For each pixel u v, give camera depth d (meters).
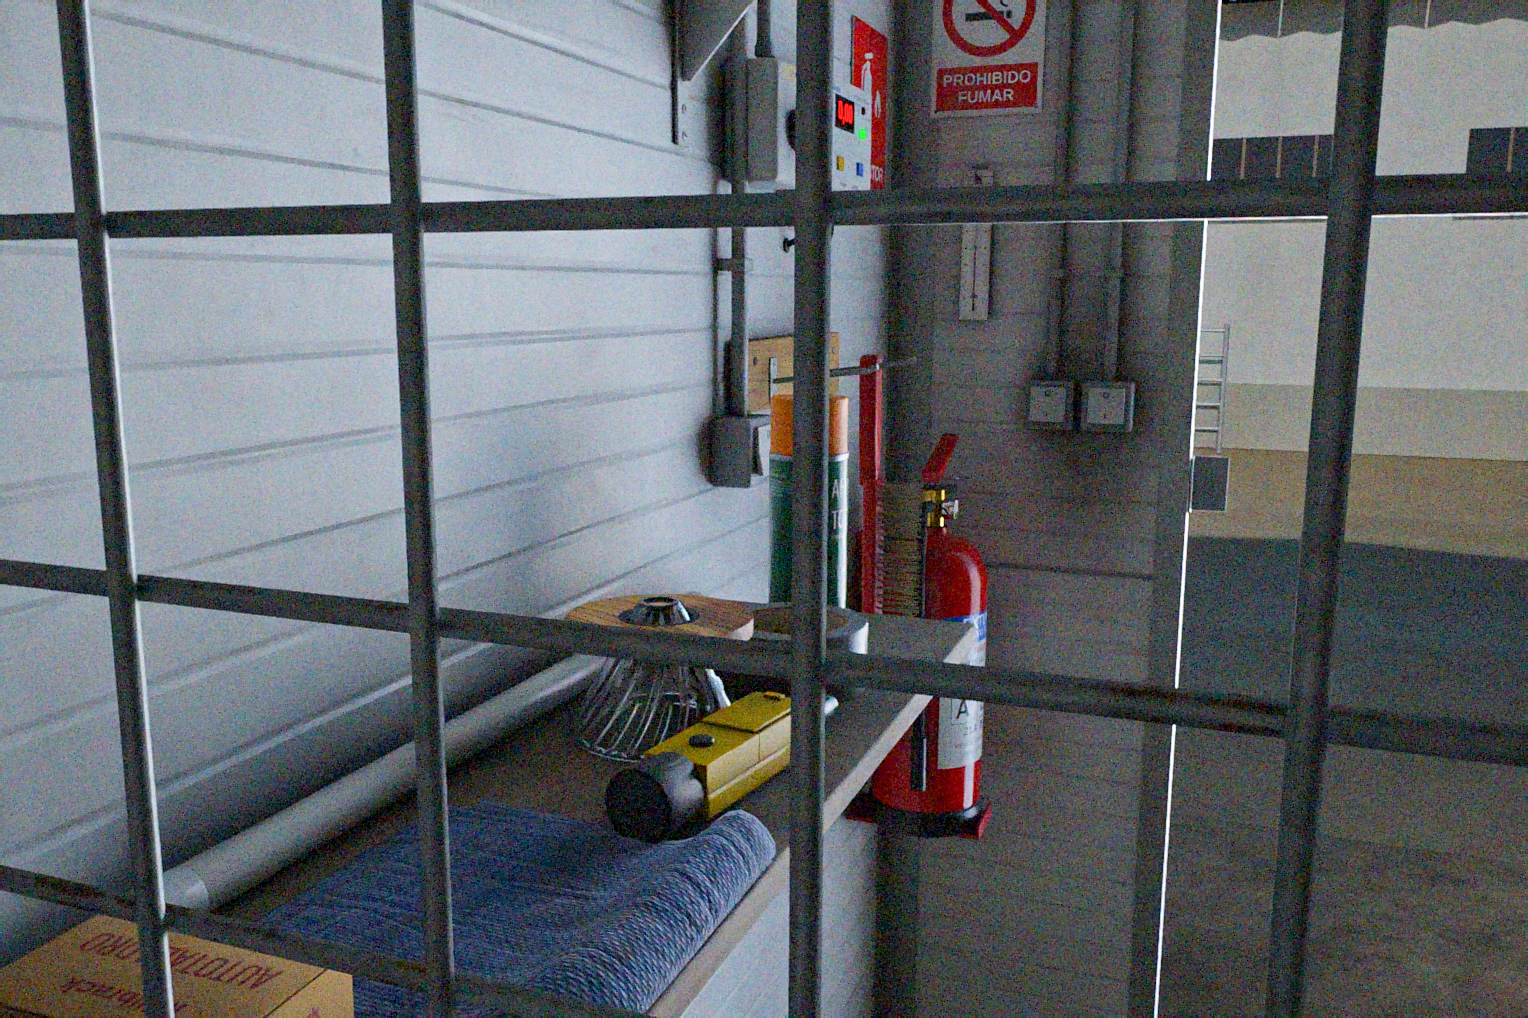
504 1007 0.164
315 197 0.663
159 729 0.589
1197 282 1.625
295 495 0.664
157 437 0.577
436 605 0.155
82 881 0.554
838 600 1.042
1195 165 1.603
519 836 0.642
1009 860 1.846
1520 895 2.758
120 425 0.169
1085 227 1.666
